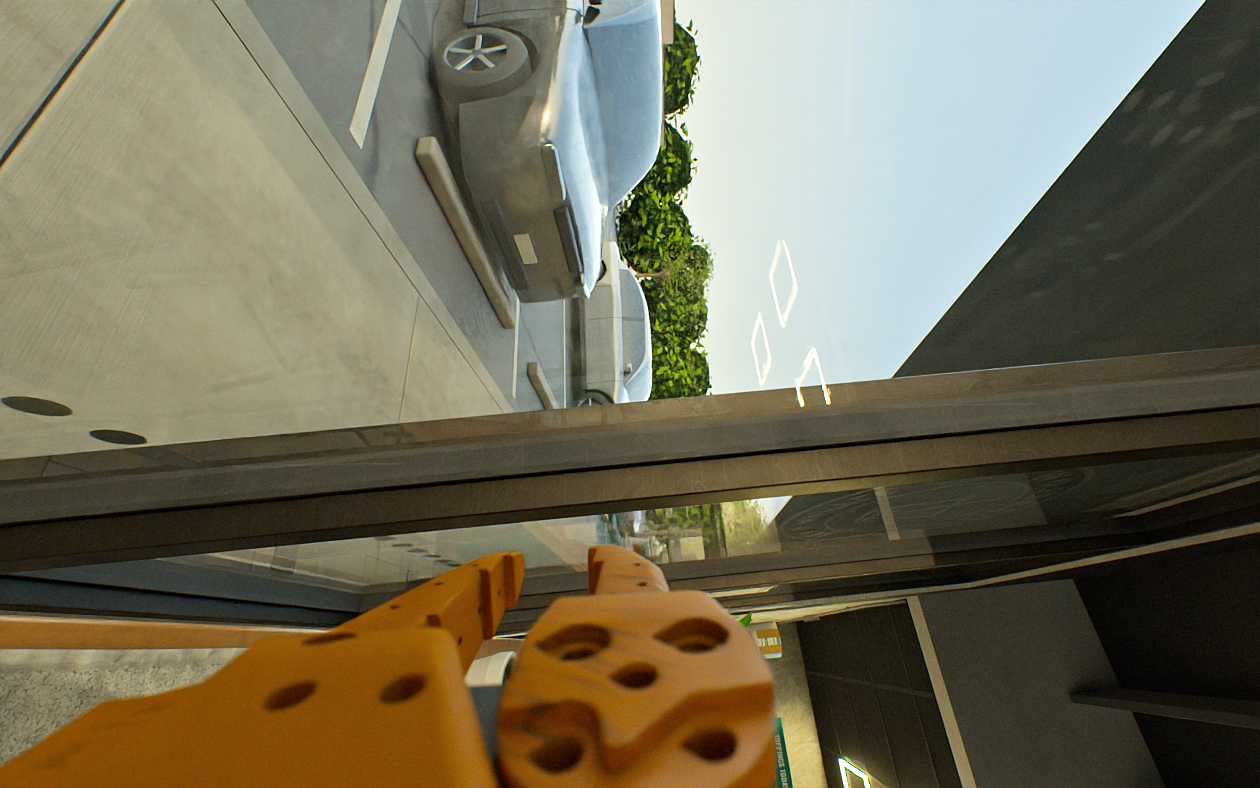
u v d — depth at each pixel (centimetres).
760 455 52.3
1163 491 150.3
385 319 244.5
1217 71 144.1
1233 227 143.6
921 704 277.6
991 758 236.3
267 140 174.2
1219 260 147.8
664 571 147.5
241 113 163.4
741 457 52.2
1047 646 257.5
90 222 114.6
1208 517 134.1
